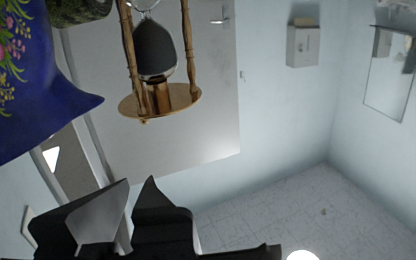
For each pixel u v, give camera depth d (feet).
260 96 7.161
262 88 7.047
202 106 5.437
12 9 0.236
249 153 8.118
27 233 1.051
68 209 0.380
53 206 1.583
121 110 0.601
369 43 6.714
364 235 7.265
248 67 6.482
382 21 6.010
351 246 6.988
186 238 0.344
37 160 1.456
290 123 8.300
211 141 6.034
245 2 5.464
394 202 7.632
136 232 0.354
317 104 8.453
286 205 8.533
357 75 7.586
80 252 0.294
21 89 0.300
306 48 6.506
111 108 4.535
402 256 6.458
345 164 9.424
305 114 8.422
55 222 0.340
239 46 6.039
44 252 0.349
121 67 4.225
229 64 5.181
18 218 1.030
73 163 10.881
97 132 4.637
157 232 0.354
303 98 7.995
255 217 8.151
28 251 1.016
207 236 7.565
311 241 7.267
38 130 0.343
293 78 7.376
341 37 7.393
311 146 9.477
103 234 0.460
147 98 0.655
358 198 8.600
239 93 6.781
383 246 6.844
